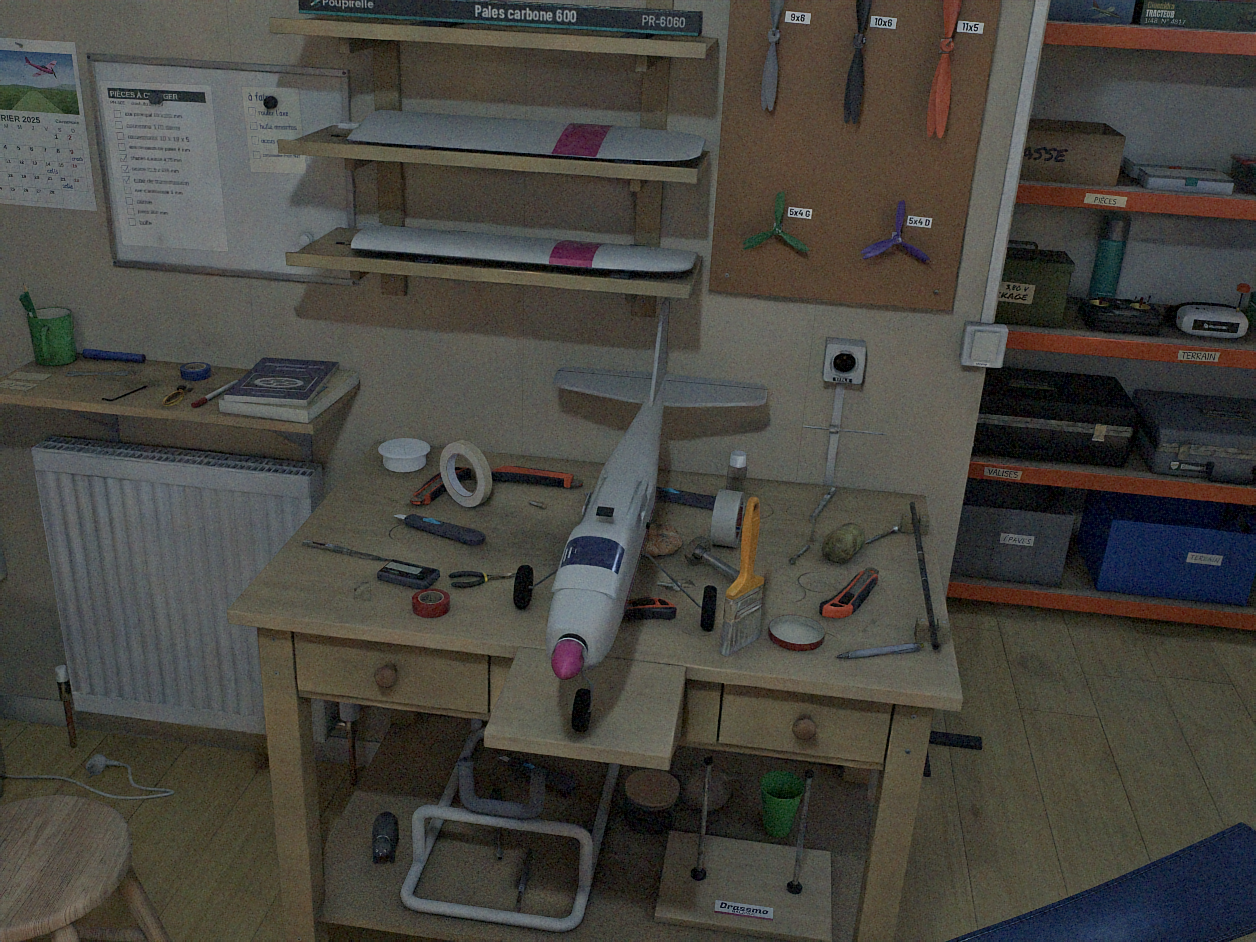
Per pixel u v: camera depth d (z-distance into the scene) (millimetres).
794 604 1878
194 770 2697
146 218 2281
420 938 2281
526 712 1595
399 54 2087
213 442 2465
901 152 2013
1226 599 3379
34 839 1840
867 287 2111
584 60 2061
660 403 2077
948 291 2093
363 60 2115
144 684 2609
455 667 1807
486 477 2086
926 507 2221
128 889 1931
